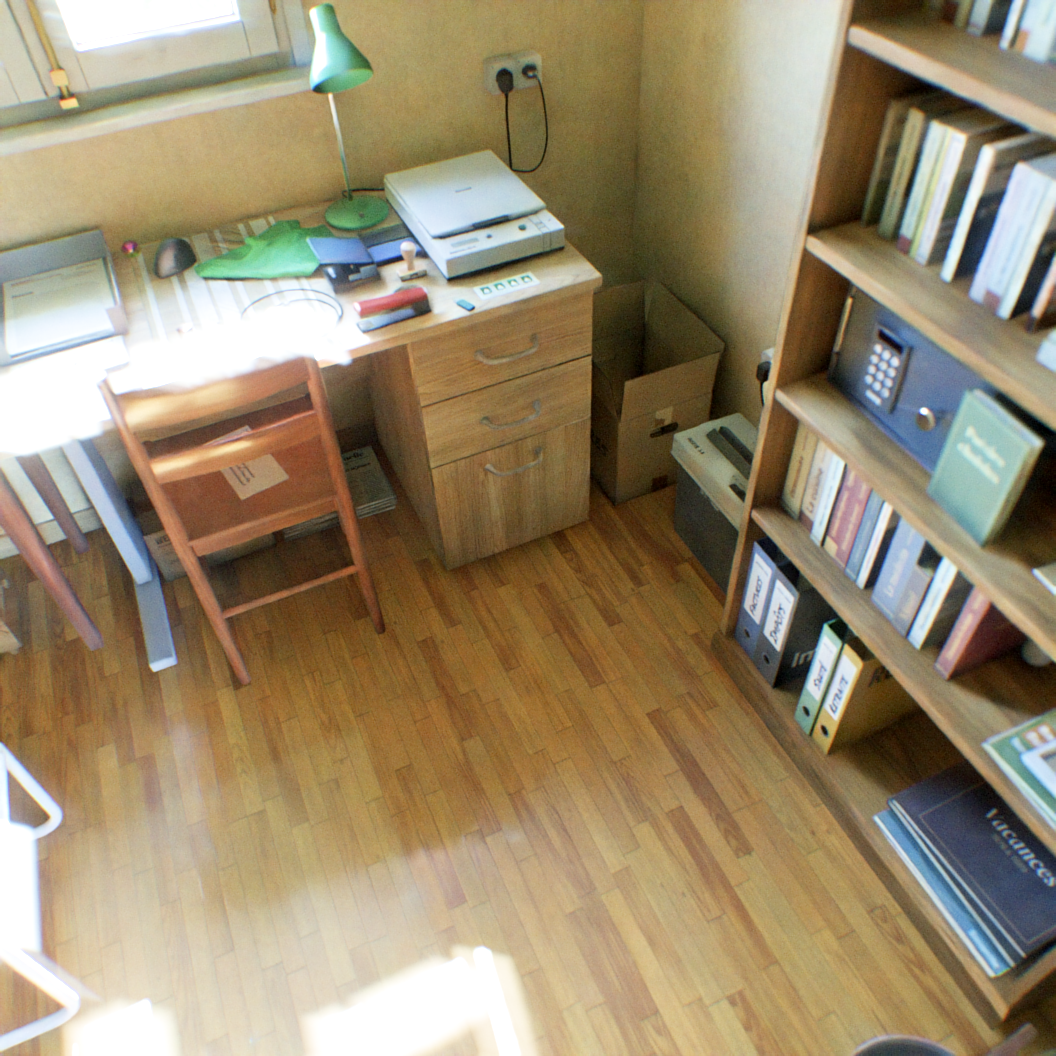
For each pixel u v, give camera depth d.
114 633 2.245
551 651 2.136
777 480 1.713
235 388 1.562
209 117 1.935
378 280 1.868
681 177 2.256
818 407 1.488
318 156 2.083
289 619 2.246
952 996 1.581
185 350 1.735
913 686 1.450
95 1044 1.601
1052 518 1.292
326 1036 1.591
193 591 2.327
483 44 2.067
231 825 1.875
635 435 2.297
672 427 2.579
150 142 1.921
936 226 1.207
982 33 1.067
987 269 1.154
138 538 2.310
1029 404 1.056
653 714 2.004
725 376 2.374
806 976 1.617
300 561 2.379
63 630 2.260
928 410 1.287
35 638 2.247
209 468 1.673
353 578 2.328
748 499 1.732
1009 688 1.438
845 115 1.209
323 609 2.262
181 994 1.652
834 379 1.515
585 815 1.849
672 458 2.416
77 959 1.704
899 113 1.213
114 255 2.007
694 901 1.718
